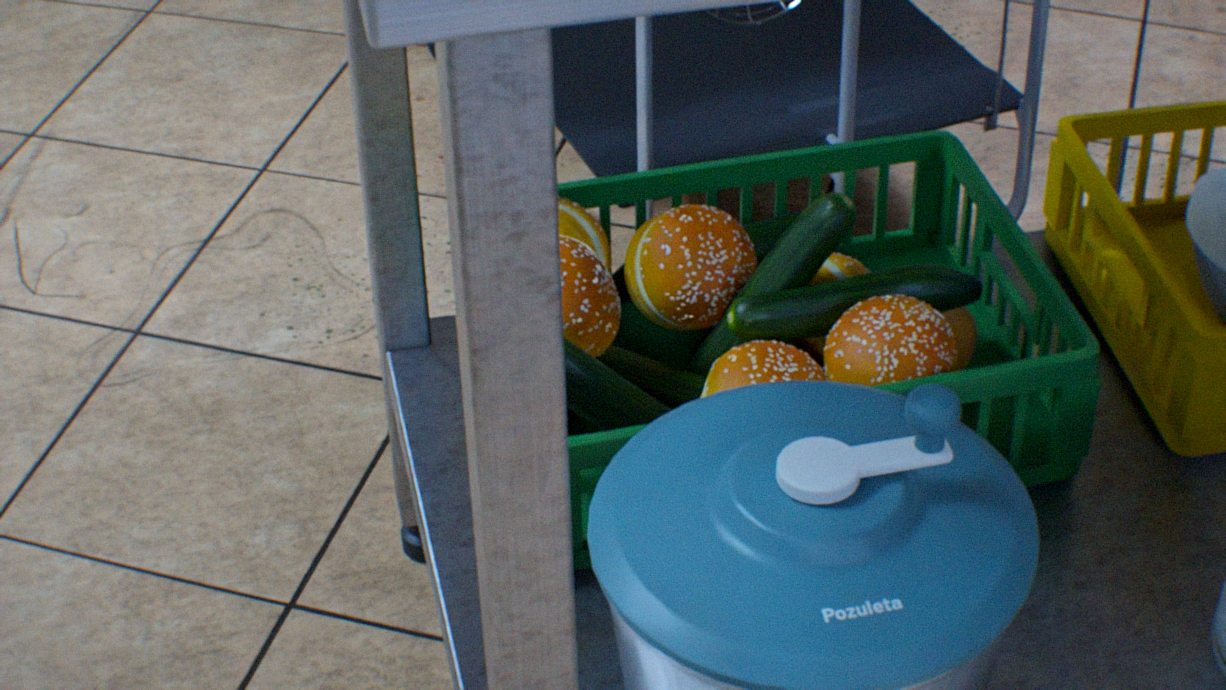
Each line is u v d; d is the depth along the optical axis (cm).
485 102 75.2
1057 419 139.0
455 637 132.9
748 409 122.2
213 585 170.2
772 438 117.0
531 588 91.1
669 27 204.4
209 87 235.7
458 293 82.8
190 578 170.8
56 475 181.4
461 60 73.9
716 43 201.7
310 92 234.1
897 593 109.4
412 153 146.8
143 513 177.3
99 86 236.8
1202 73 234.9
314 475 181.1
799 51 200.2
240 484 180.2
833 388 124.1
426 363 155.9
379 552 173.0
